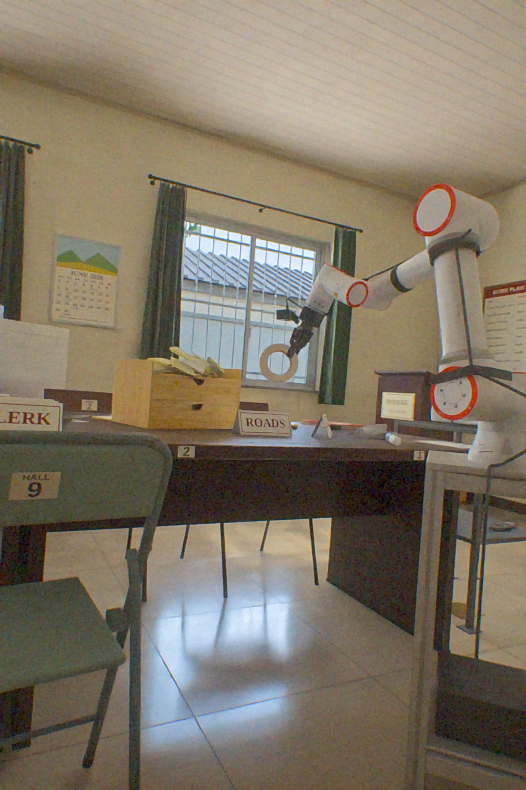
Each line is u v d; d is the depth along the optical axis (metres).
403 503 2.070
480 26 2.894
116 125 3.957
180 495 1.764
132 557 0.959
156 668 1.621
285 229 4.642
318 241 4.858
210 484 1.812
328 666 1.709
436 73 3.319
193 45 3.220
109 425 1.567
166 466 0.912
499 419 1.155
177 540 2.987
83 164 3.860
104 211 3.938
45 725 1.322
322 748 1.310
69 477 0.833
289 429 1.672
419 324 5.389
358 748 1.321
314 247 4.919
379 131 4.065
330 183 4.839
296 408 4.758
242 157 4.431
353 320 5.011
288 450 1.327
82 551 2.676
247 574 2.512
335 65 3.309
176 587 2.284
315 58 3.255
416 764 1.119
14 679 0.819
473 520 2.077
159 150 4.110
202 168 4.275
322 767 1.244
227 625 1.951
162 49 3.280
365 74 3.377
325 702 1.507
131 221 4.031
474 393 1.065
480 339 1.122
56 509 0.848
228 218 4.401
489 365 1.102
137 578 0.945
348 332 4.844
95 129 3.890
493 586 2.610
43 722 1.333
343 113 3.848
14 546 1.217
